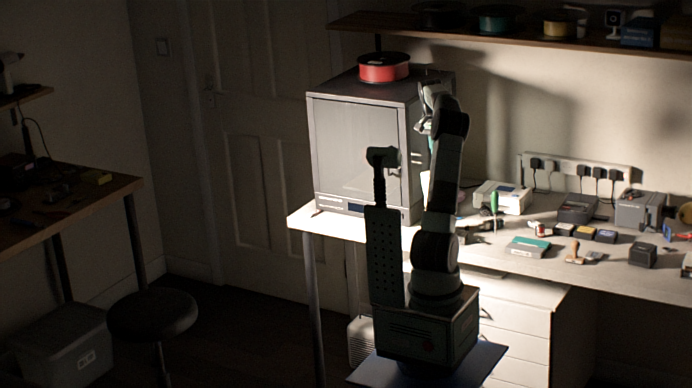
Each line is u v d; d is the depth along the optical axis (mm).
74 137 4244
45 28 4004
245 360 4096
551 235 3259
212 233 4630
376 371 2847
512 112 3576
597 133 3428
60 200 3624
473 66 3591
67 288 4234
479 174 3749
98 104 4341
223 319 4431
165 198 4733
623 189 3453
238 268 4645
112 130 4443
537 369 3267
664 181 3358
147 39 4408
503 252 3167
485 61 3558
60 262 4181
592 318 3606
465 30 3348
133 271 4710
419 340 2717
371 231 2665
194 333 4329
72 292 4370
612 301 3642
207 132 4425
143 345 4258
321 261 4360
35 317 4193
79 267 4387
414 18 3566
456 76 3644
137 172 4633
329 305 4422
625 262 3042
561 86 3435
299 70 4027
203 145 4453
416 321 2698
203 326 4382
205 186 4538
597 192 3512
